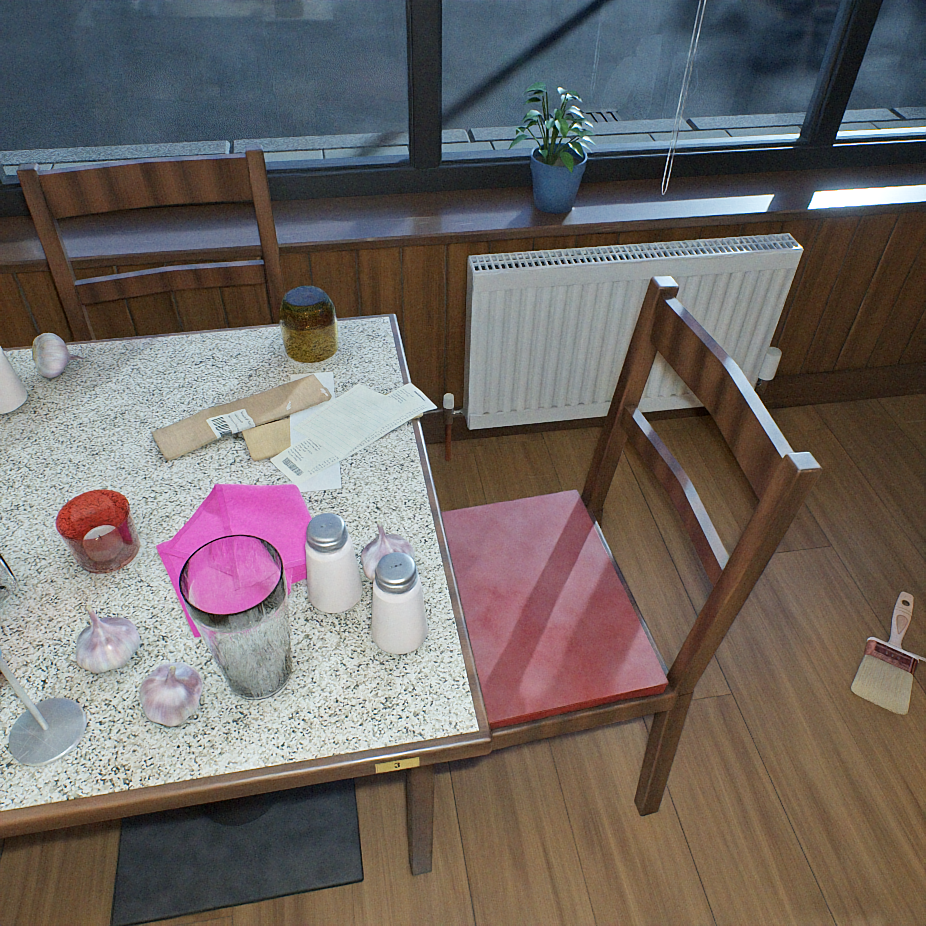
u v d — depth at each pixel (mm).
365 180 1771
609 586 1223
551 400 1935
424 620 803
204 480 976
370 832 1410
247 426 1034
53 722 744
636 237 1797
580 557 1262
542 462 2070
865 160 1947
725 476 2049
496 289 1690
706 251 1736
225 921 1306
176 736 745
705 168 1890
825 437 2161
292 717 761
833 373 2181
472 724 760
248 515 932
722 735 1553
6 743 737
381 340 1183
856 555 1876
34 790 707
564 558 1259
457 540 1280
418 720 762
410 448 1023
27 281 1627
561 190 1710
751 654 1681
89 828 1404
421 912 1322
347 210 1747
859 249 1924
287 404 1071
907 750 1539
